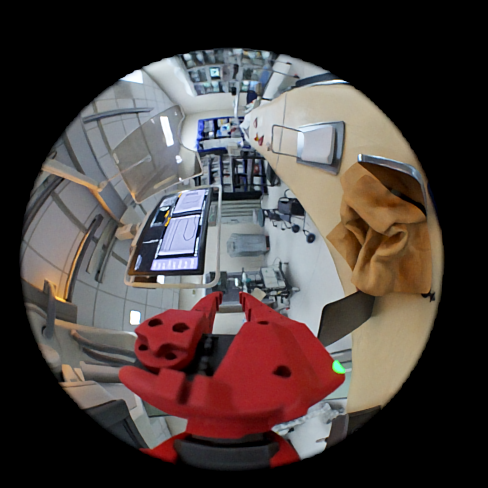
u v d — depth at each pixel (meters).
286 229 2.219
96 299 0.837
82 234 0.652
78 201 0.477
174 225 1.127
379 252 0.077
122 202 1.102
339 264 0.220
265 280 2.082
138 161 0.464
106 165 0.714
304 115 0.138
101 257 1.005
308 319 1.449
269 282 2.043
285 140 0.319
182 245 0.995
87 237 0.702
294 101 0.117
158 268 0.896
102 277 0.956
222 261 4.156
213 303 0.080
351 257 0.149
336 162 0.145
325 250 1.147
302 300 1.689
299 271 1.819
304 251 1.638
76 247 0.571
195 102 1.568
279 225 2.560
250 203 3.842
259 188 2.969
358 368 0.079
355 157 0.089
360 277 0.108
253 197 3.244
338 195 0.186
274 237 2.980
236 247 3.865
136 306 1.668
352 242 0.154
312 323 1.329
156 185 0.659
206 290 3.084
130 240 1.658
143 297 1.924
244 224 4.001
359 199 0.087
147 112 0.762
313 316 1.334
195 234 1.048
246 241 3.445
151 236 1.080
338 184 0.173
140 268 0.901
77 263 0.567
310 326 1.364
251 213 3.934
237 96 0.735
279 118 0.266
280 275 2.198
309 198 0.310
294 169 0.346
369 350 0.077
